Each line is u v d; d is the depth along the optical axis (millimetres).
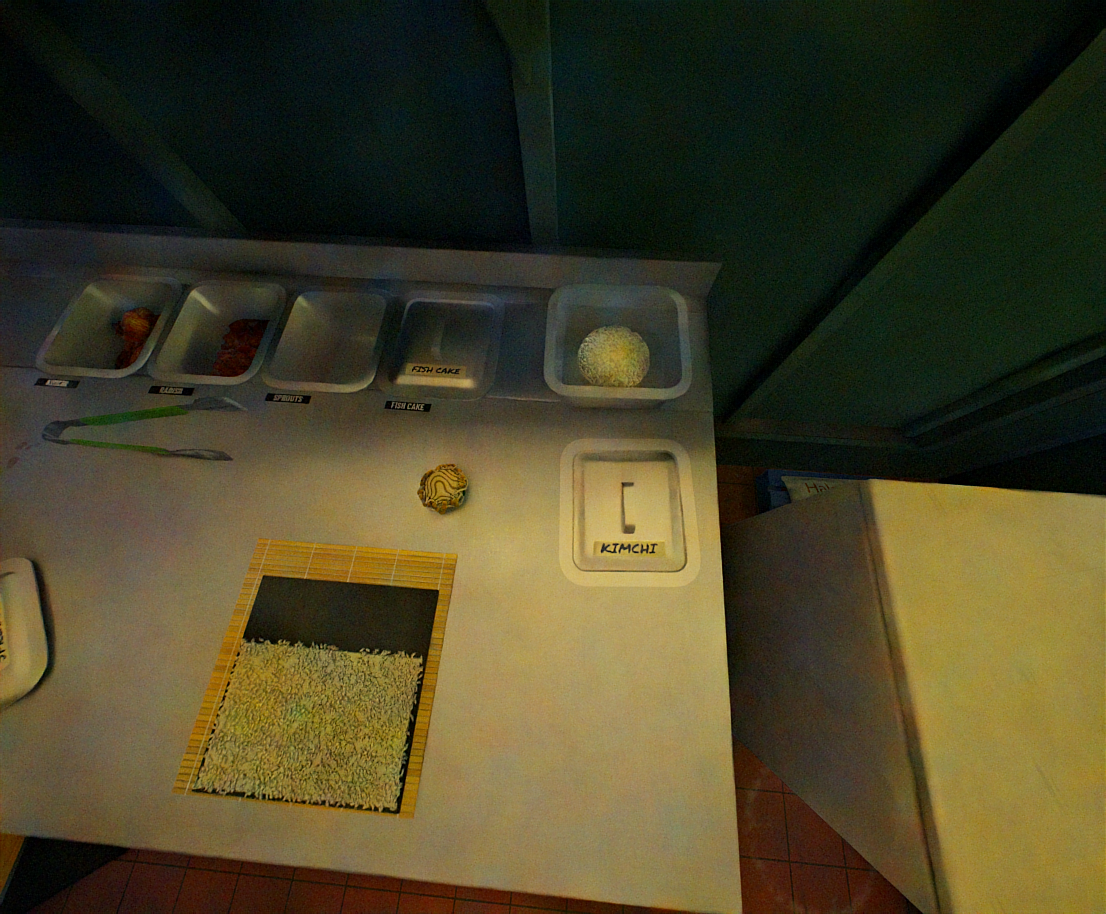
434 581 415
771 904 968
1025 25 343
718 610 404
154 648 398
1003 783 303
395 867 336
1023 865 286
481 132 461
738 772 1061
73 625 406
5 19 374
